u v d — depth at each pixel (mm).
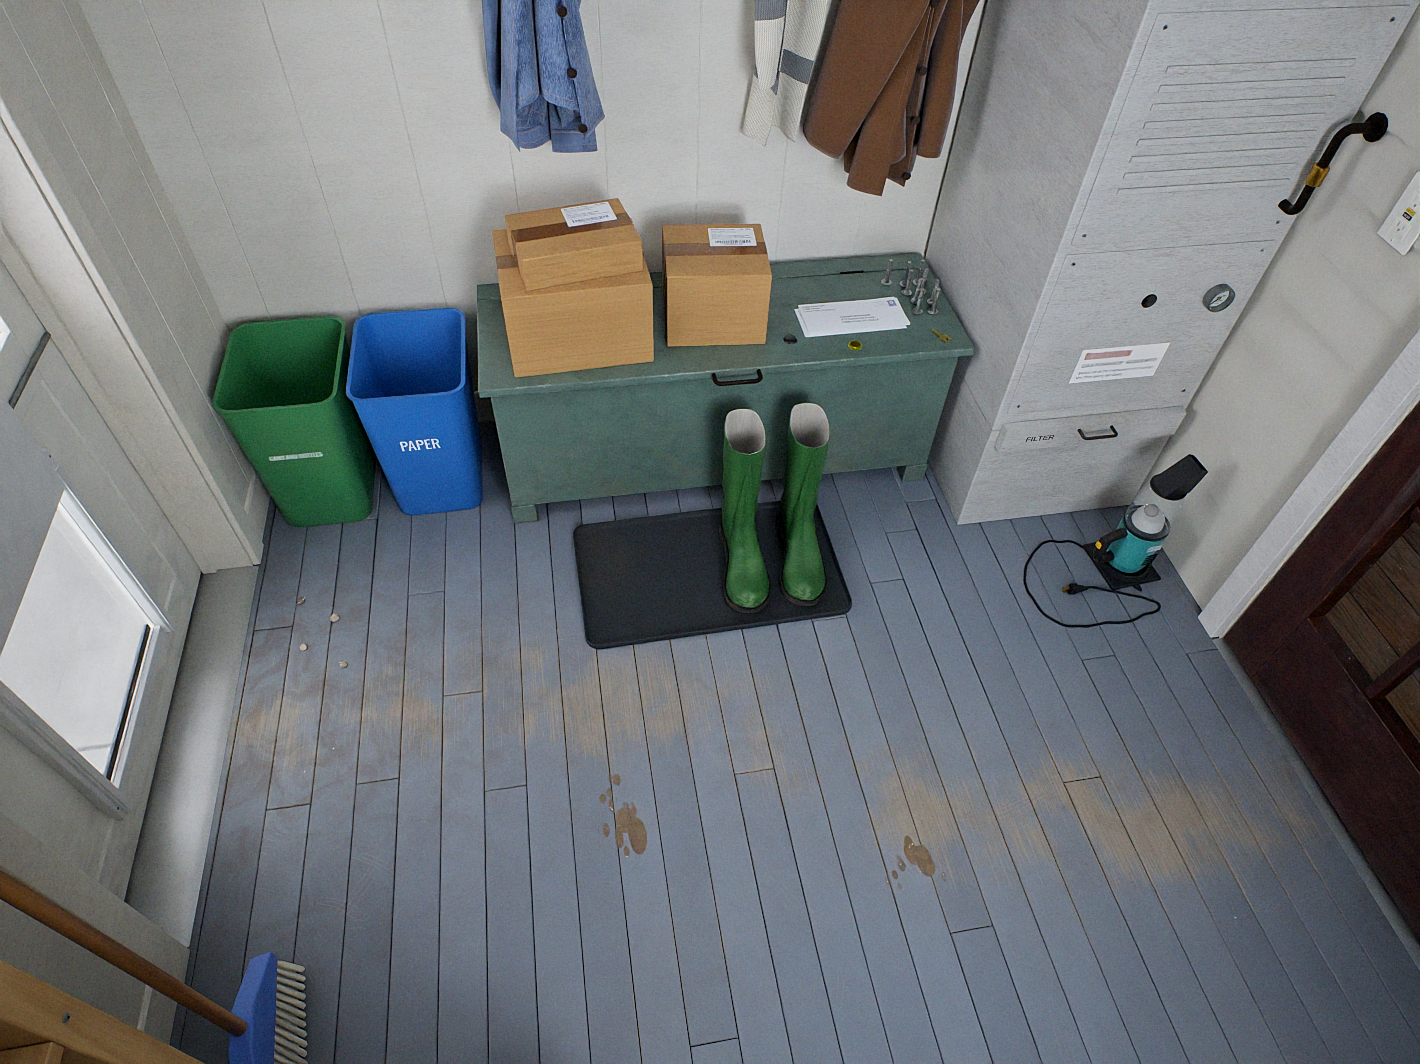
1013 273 1875
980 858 1750
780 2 1692
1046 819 1806
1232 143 1584
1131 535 2104
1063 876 1734
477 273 2146
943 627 2098
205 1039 1504
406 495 2191
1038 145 1726
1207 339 1944
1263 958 1650
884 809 1807
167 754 1820
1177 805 1835
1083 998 1595
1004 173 1866
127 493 1803
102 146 1631
